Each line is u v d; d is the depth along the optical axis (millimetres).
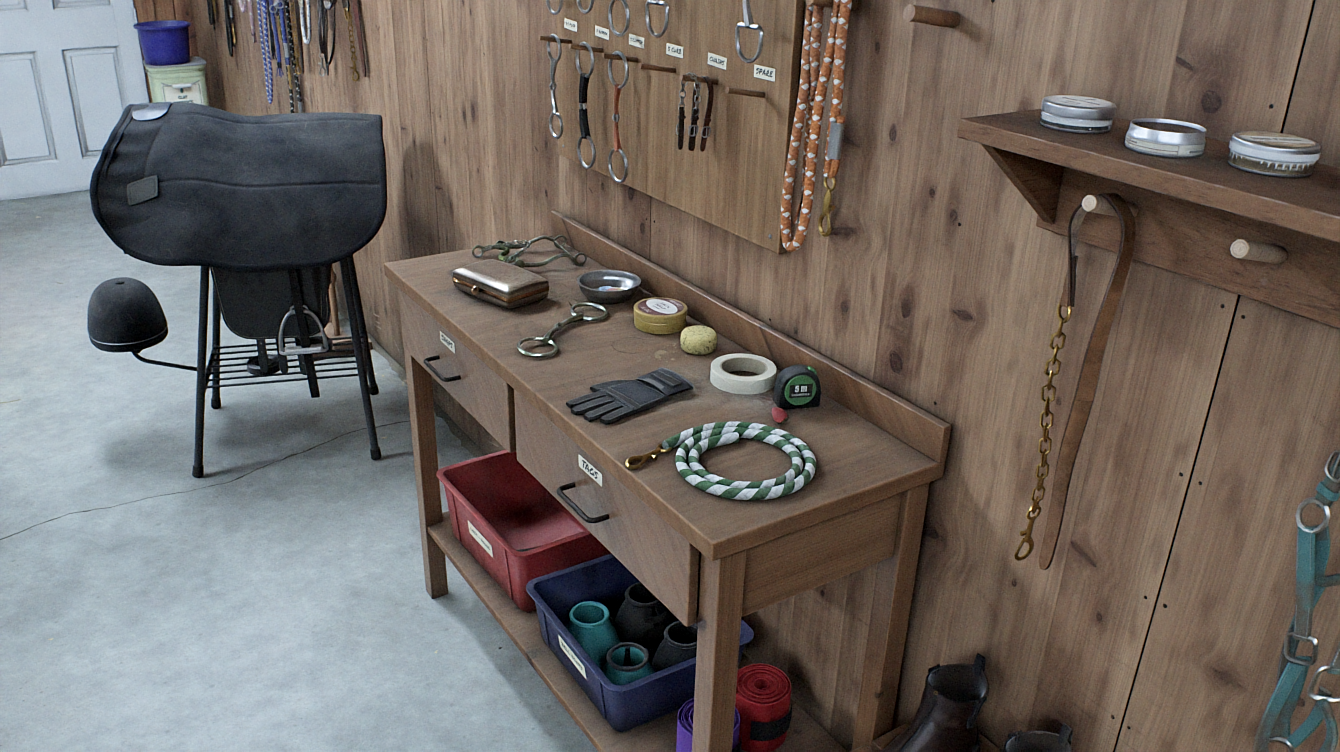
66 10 5580
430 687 2383
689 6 1880
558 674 2112
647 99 2062
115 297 3051
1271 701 1115
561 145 2408
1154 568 1328
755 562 1480
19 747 2176
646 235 2213
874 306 1669
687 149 1982
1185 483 1266
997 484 1527
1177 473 1272
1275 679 1217
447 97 2975
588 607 2173
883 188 1596
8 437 3369
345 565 2795
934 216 1521
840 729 1995
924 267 1560
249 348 4045
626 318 2069
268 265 2890
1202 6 1124
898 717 1838
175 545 2855
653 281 2173
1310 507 1140
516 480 2615
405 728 2265
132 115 2874
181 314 4338
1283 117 1077
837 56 1541
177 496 3079
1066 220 1306
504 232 2835
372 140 3022
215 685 2367
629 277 2203
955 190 1477
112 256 4970
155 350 4009
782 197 1686
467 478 2533
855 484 1519
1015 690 1581
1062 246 1345
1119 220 1243
